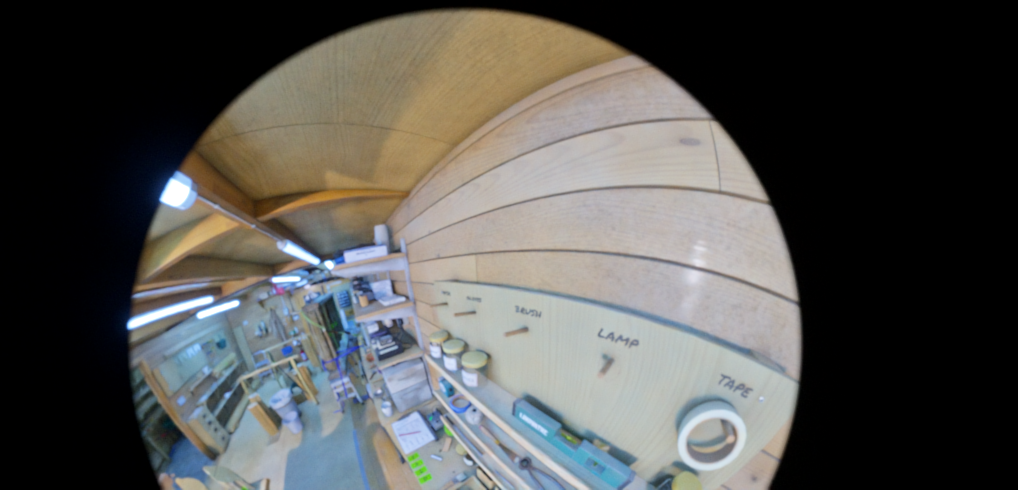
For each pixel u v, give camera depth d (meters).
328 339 2.109
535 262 0.356
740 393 0.065
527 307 0.347
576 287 0.301
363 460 1.601
